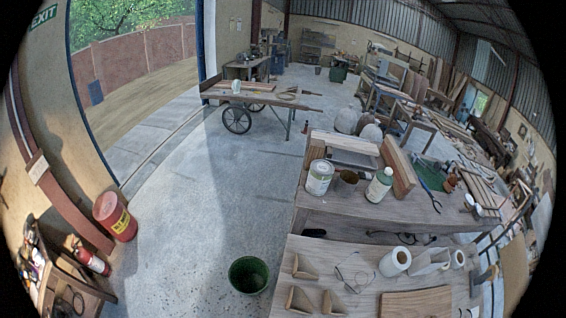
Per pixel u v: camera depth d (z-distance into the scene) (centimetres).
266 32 399.5
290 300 40.3
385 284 48.3
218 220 147.7
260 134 256.0
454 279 39.9
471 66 389.9
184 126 264.5
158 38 622.5
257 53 353.8
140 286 87.0
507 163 211.7
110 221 92.5
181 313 81.0
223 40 264.6
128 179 168.3
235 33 296.6
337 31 653.5
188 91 396.8
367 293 46.7
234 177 189.0
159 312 76.1
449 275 42.7
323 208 73.5
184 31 771.7
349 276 52.8
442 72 563.2
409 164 101.5
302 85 462.7
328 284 51.0
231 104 228.6
